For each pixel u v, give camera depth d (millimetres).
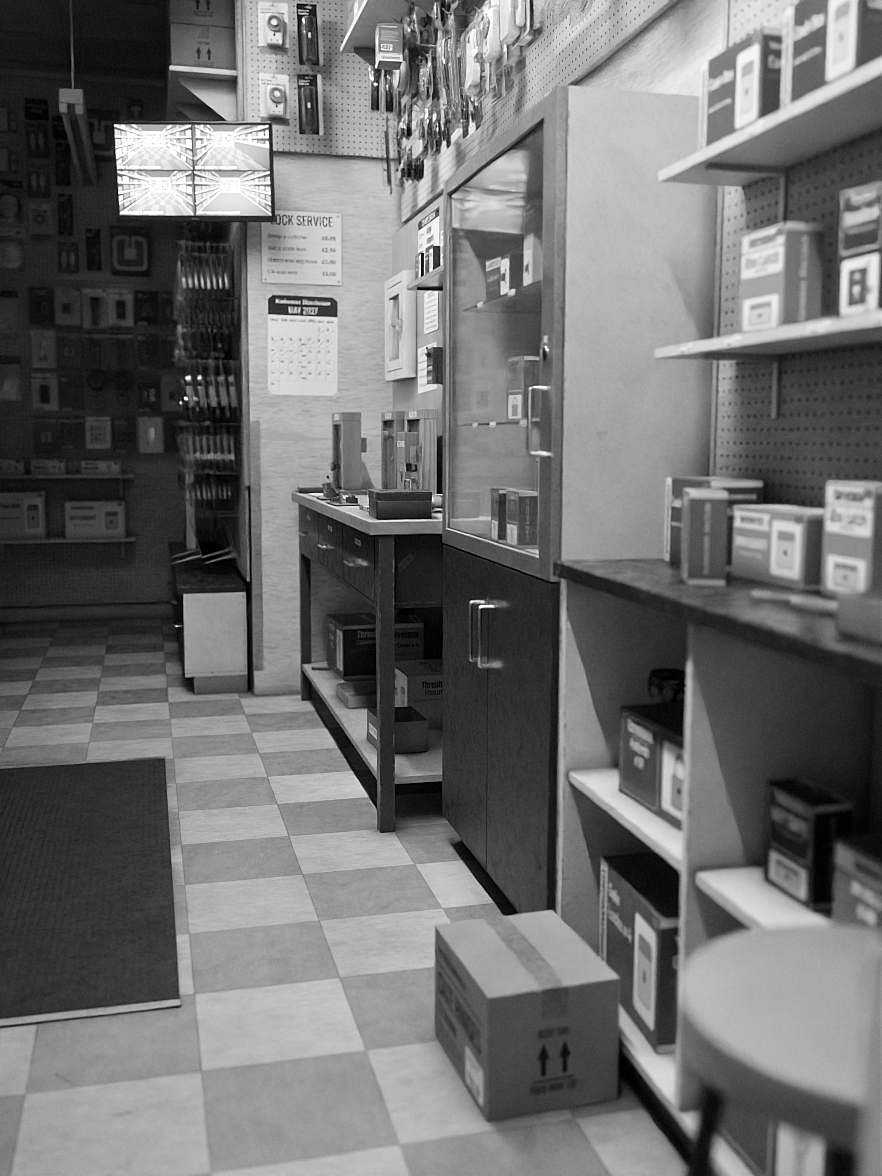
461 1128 1919
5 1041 2189
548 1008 1944
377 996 2370
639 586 1845
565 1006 1953
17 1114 1954
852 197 1658
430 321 4297
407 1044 2183
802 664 1758
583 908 2309
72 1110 1966
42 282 6887
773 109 1852
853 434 1857
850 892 1459
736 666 1731
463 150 4032
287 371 4986
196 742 4326
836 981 1020
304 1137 1893
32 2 5810
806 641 1372
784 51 1766
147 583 7239
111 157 6783
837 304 1700
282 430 5010
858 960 1061
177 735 4426
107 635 6630
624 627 2260
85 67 6828
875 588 1640
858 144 1824
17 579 7046
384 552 3252
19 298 6866
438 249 3821
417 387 4542
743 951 1079
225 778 3873
